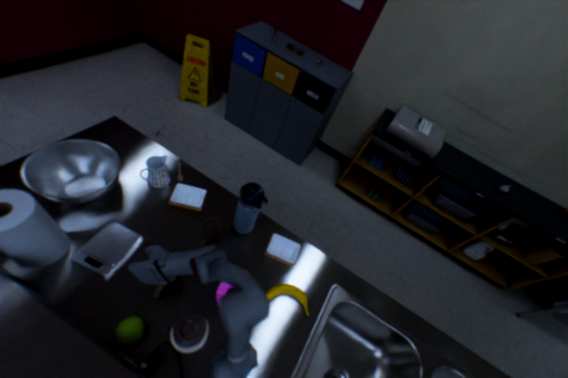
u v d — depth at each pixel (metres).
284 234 1.074
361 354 1.062
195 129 2.535
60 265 0.793
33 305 0.610
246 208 0.857
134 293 0.802
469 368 0.963
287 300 0.920
